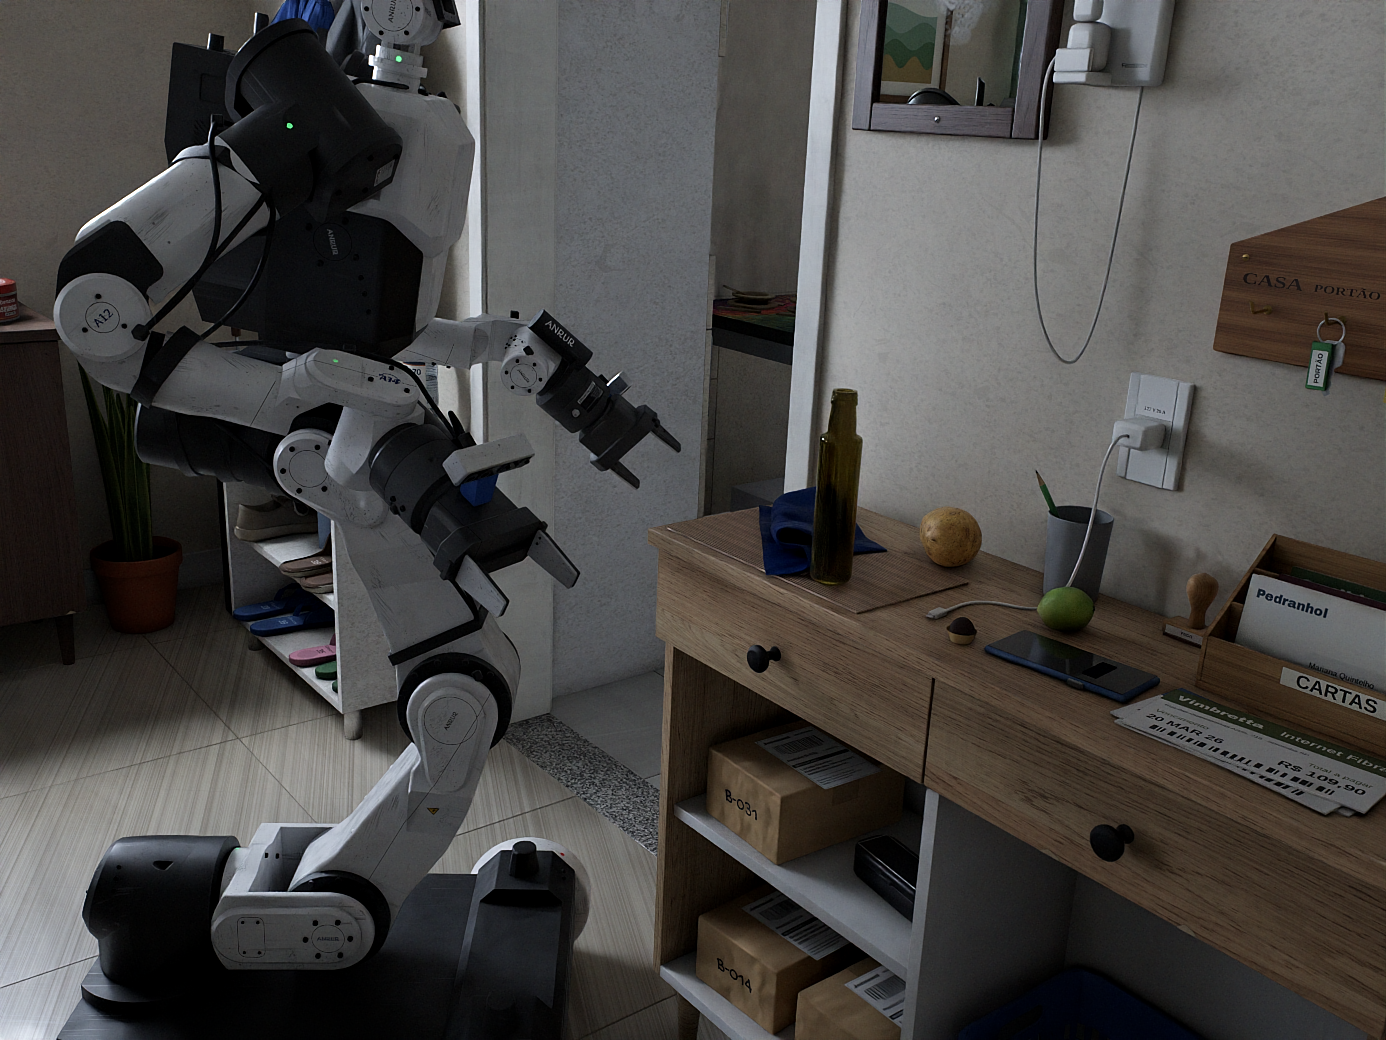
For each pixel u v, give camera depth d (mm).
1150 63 1379
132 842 1752
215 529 3620
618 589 3079
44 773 2627
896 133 1695
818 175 1802
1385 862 999
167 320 3394
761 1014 1778
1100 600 1515
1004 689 1267
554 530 2919
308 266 1419
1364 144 1245
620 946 2165
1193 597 1384
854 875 1676
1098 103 1458
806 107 3581
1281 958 1089
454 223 1514
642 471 3028
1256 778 1108
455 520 1225
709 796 1796
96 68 3142
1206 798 1108
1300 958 1076
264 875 1768
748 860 1709
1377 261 1238
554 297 2696
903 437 1768
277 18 2900
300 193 1251
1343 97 1253
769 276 3667
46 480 2924
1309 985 1073
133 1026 1691
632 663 3169
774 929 1826
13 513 2901
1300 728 1215
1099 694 1262
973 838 1461
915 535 1719
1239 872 1107
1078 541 1464
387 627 1618
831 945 1797
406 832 1707
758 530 1701
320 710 2938
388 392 1276
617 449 1927
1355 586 1260
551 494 2815
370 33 2547
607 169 2753
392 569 1583
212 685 3037
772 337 3139
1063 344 1543
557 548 1274
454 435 1313
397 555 1568
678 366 3010
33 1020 1945
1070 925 1646
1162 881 1169
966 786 1338
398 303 1457
